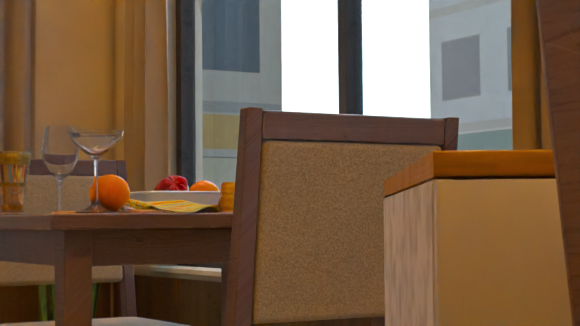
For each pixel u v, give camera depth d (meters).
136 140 4.242
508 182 0.869
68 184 3.302
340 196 1.974
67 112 4.575
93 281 3.290
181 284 4.071
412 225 1.061
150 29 4.178
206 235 2.276
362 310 2.020
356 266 2.004
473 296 0.865
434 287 0.886
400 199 1.204
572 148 0.302
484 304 0.864
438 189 0.870
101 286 4.599
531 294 0.864
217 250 2.287
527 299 0.864
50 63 4.550
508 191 0.869
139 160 4.236
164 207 2.535
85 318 2.129
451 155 0.872
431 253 0.892
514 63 2.471
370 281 2.022
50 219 2.067
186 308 4.032
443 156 0.872
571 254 0.302
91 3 4.651
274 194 1.907
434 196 0.882
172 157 4.359
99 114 4.643
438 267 0.867
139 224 2.151
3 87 4.415
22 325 3.043
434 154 0.872
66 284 2.114
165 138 4.152
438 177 0.890
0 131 4.362
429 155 0.901
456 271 0.866
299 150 1.924
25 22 4.418
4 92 4.418
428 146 2.065
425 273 0.942
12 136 4.398
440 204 0.869
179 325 3.005
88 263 2.138
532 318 0.863
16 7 4.417
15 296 4.420
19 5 4.411
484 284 0.865
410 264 1.087
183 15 4.364
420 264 0.985
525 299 0.864
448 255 0.867
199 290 3.946
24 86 4.393
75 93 4.596
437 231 0.868
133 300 3.337
